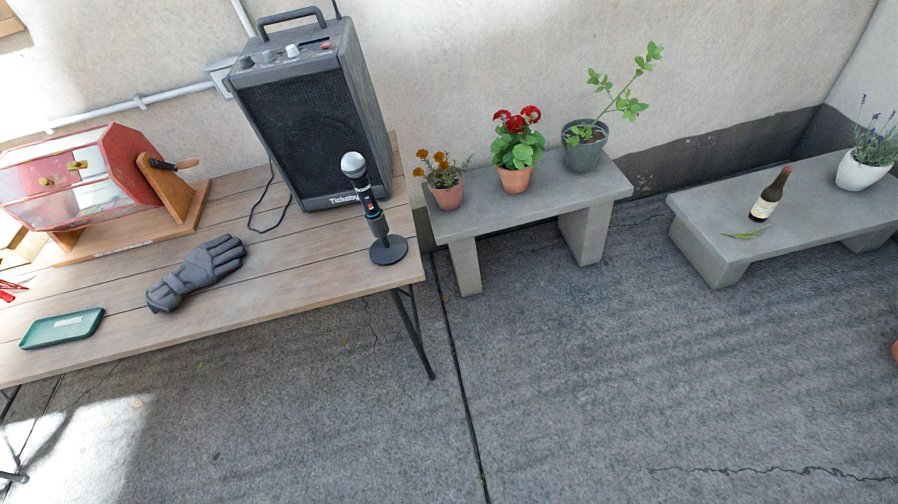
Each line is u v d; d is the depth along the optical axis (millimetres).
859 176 1439
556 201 1448
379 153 1053
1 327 1103
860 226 1402
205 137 1373
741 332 1479
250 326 1912
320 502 1361
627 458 1284
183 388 1752
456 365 1601
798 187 1561
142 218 1295
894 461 1156
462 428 1435
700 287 1626
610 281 1719
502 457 1351
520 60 1373
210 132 1364
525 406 1446
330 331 1811
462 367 1587
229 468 1491
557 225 1980
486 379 1538
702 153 1859
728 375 1391
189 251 1172
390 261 990
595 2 1276
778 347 1421
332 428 1520
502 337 1640
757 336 1459
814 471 1180
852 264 1574
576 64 1420
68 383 1884
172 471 1523
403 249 1008
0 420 1563
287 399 1630
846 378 1321
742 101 1677
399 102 1407
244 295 1019
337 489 1378
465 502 1286
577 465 1296
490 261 1907
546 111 1542
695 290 1621
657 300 1623
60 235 1222
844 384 1312
